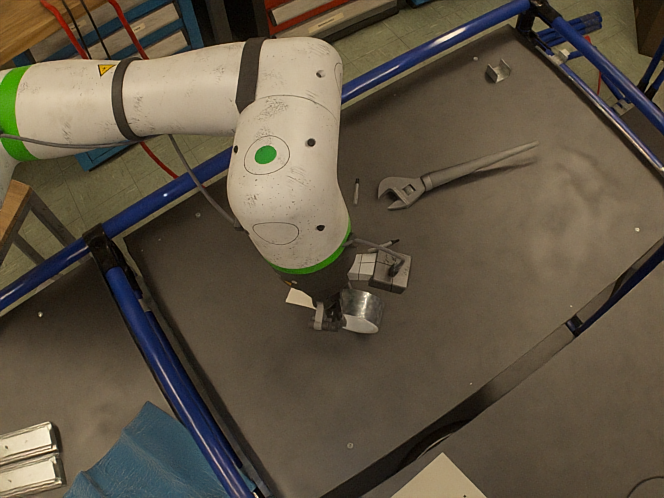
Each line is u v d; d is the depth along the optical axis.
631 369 0.832
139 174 2.079
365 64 2.250
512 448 0.795
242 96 0.584
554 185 0.972
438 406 0.828
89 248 0.872
